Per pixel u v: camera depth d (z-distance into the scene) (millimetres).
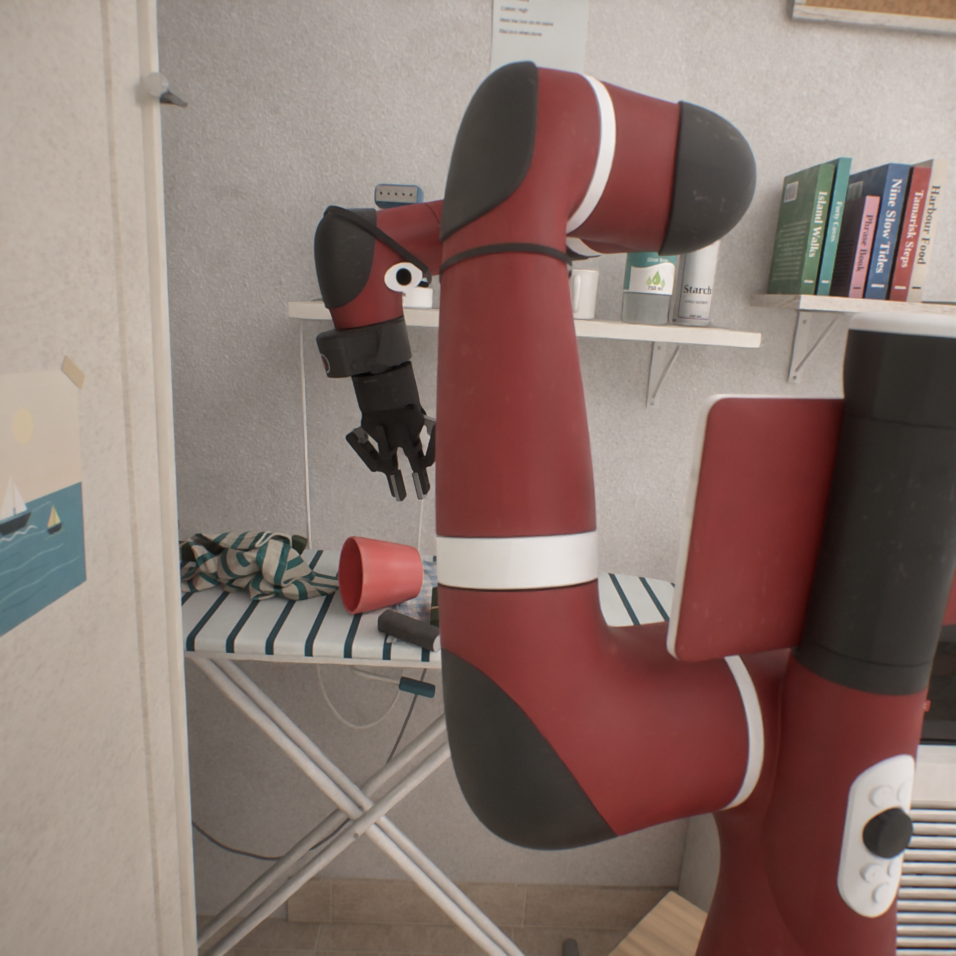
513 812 449
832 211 1108
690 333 1107
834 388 1338
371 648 963
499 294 446
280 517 1368
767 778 491
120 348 709
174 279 1256
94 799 706
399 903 1582
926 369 391
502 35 1175
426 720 1485
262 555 1064
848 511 429
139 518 758
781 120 1221
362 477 1354
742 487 421
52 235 583
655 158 495
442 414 473
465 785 471
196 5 1154
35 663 592
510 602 443
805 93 1211
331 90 1190
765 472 424
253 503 1360
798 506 440
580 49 1184
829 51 1196
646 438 1351
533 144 448
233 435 1327
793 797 474
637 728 456
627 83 1200
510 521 443
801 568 454
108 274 678
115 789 751
